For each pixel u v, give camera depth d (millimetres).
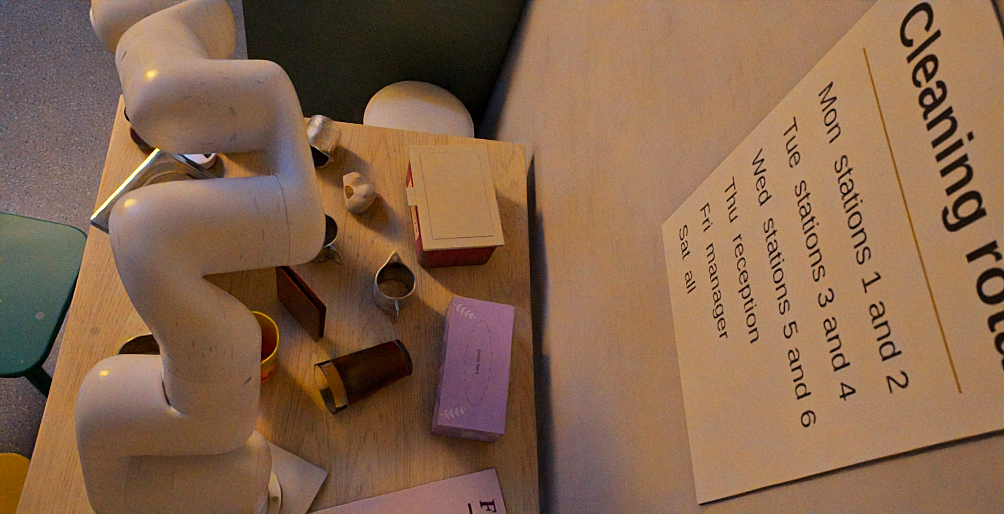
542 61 1449
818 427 568
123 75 700
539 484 1241
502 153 1416
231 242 650
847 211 556
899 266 503
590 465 1022
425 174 1250
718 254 728
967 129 462
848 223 554
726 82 751
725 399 696
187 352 647
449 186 1251
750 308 667
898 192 510
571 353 1135
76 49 2144
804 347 591
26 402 1747
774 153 653
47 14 2169
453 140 1403
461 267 1298
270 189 671
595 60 1144
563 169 1253
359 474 1120
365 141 1360
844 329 549
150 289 613
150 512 777
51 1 2189
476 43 1745
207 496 777
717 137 757
